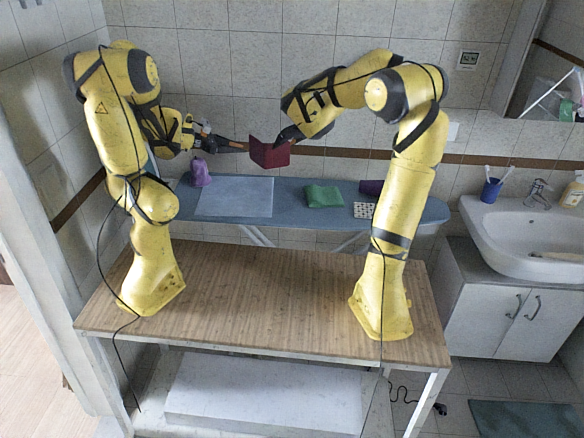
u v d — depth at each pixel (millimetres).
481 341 1898
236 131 1692
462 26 1387
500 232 1738
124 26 1470
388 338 1113
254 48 1483
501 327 1827
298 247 2060
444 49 1437
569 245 1709
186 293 1243
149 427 1586
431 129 839
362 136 1663
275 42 1465
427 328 1156
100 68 884
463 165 1709
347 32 1427
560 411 1831
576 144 1615
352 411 1561
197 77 1565
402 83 824
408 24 1396
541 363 2050
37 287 1270
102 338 1596
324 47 1463
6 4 986
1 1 969
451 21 1380
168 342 1131
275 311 1193
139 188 963
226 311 1188
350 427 1509
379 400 1705
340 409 1566
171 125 1283
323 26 1421
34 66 1102
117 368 1751
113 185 1037
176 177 1855
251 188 1650
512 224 1722
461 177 1745
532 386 1942
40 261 1196
